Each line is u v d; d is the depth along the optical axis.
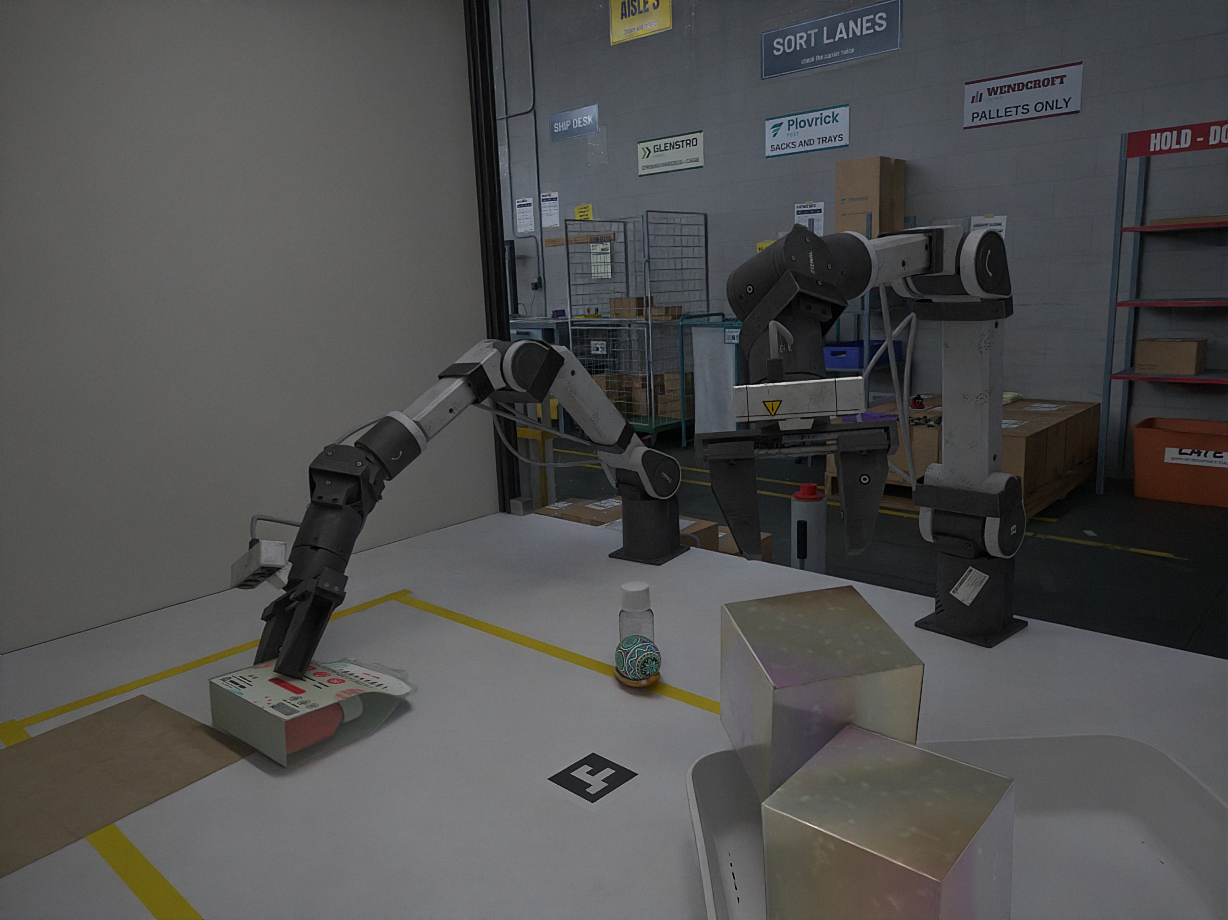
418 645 0.997
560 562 1.272
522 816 0.668
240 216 1.174
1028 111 4.834
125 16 1.048
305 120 1.227
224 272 1.166
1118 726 0.762
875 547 3.822
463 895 0.584
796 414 0.606
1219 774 0.685
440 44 1.379
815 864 0.473
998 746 0.639
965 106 5.051
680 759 0.738
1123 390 4.732
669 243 6.668
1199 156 4.359
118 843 0.655
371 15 1.286
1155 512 4.173
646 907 0.566
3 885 0.614
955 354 0.906
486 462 1.537
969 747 0.638
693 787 0.594
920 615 1.023
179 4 1.091
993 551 0.918
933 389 5.481
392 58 1.318
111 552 1.097
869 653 0.569
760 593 1.115
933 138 5.212
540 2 7.120
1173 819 0.590
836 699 0.553
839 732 0.553
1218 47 4.233
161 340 1.116
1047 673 0.865
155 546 1.136
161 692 0.905
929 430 4.253
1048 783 0.637
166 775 0.746
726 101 6.117
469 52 1.411
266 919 0.569
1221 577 3.295
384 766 0.747
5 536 1.011
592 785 0.705
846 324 5.801
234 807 0.696
